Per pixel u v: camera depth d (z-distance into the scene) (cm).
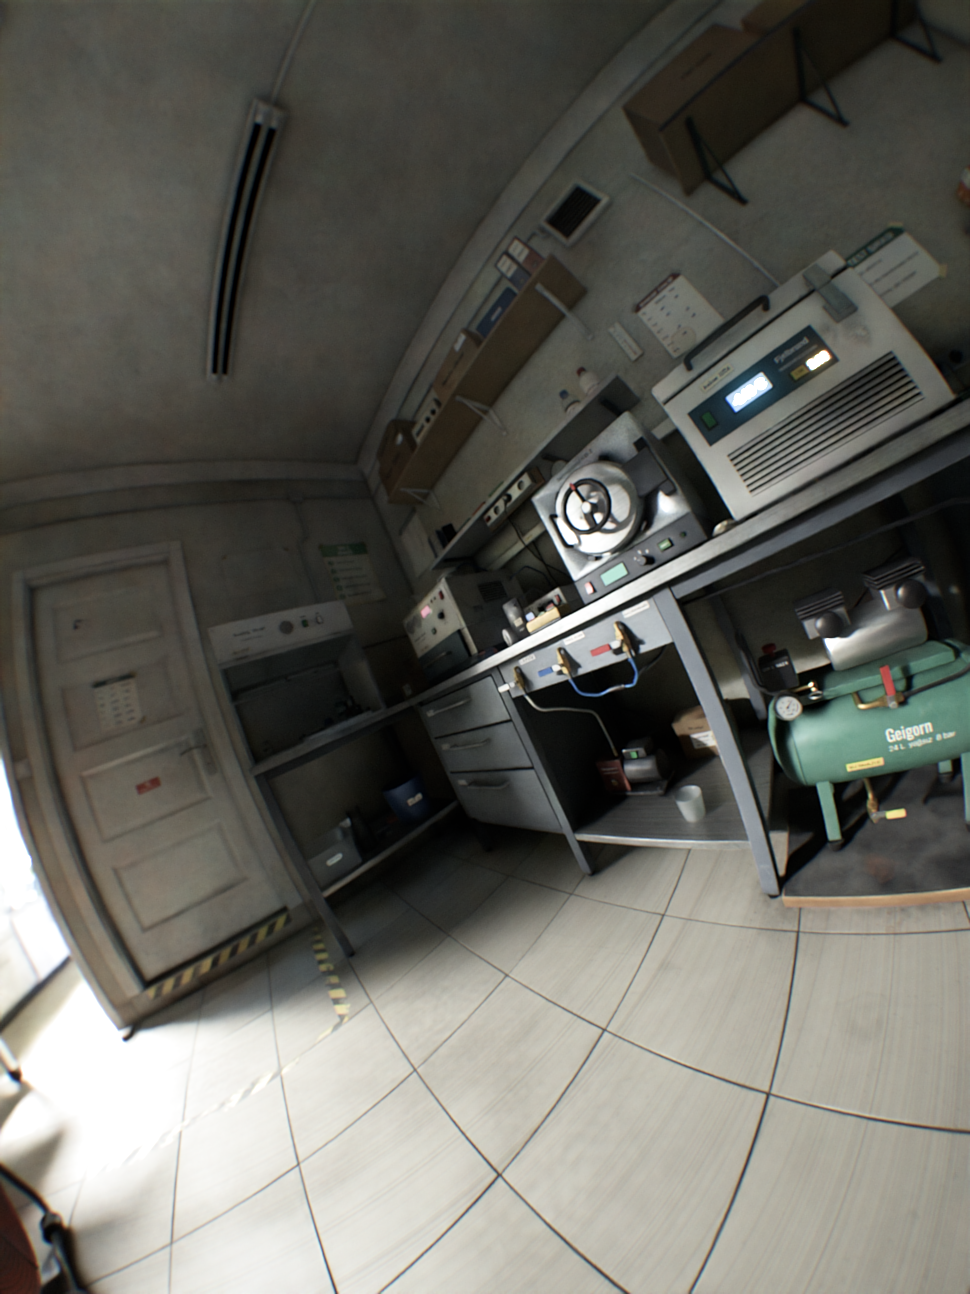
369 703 159.8
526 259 86.4
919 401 24.2
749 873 64.6
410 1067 48.2
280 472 201.9
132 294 64.7
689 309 76.2
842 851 49.4
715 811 72.5
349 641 157.4
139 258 55.1
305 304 111.8
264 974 93.6
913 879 32.3
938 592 49.7
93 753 100.0
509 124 59.2
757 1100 20.7
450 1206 18.3
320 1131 32.7
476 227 104.3
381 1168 25.3
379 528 242.6
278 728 152.0
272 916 122.5
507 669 99.4
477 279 125.4
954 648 34.1
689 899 68.0
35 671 89.3
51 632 99.0
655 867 85.8
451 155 68.6
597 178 70.6
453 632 121.6
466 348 116.3
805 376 35.2
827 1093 15.9
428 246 107.5
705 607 105.6
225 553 165.1
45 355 58.0
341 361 151.8
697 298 73.0
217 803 128.7
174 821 113.8
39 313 44.5
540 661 89.0
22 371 55.0
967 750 30.3
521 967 70.7
